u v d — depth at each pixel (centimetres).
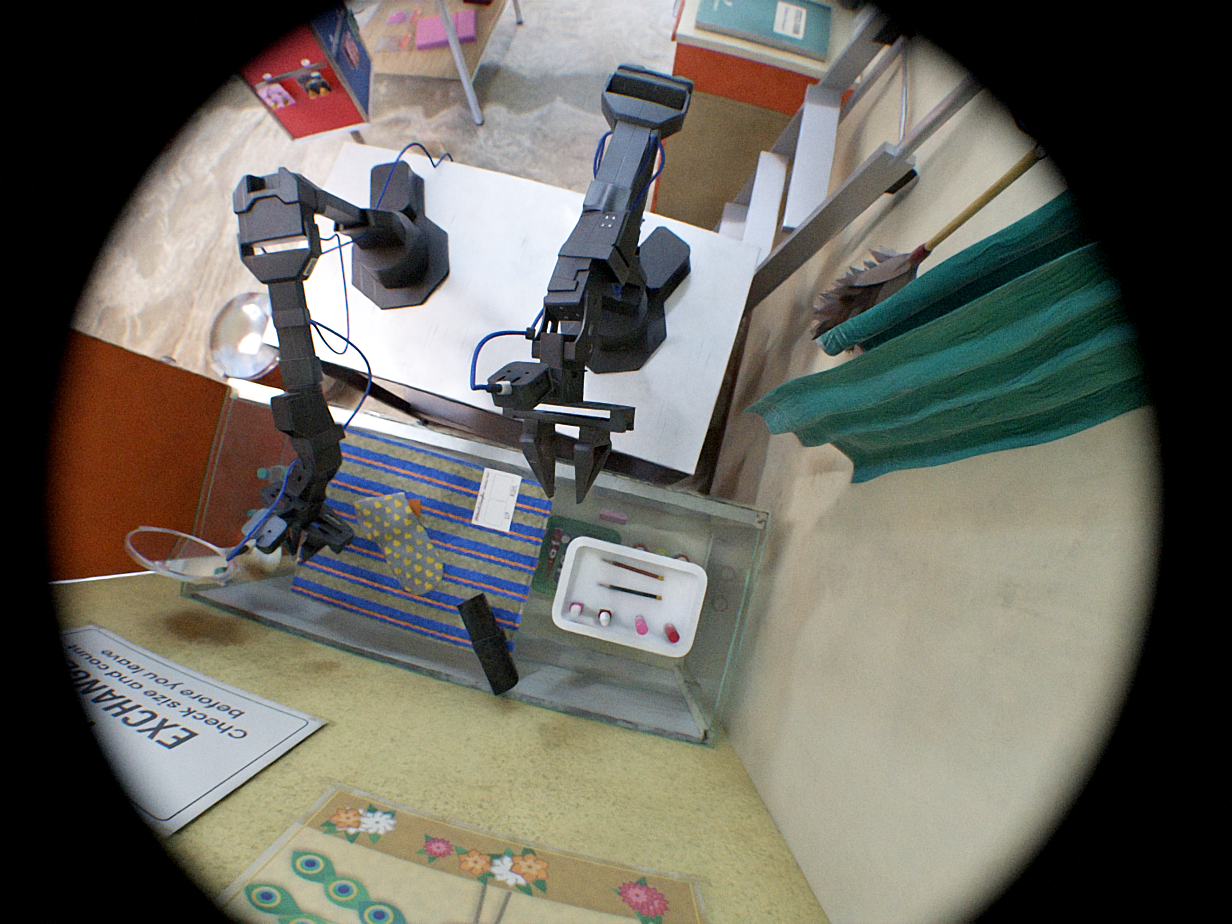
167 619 77.3
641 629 81.5
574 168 189.6
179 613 81.5
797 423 60.5
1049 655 31.7
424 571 88.9
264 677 70.1
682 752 83.9
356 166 95.5
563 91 190.9
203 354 188.1
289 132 123.6
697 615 86.8
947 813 36.7
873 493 64.4
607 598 88.9
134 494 87.9
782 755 70.6
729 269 94.1
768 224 113.2
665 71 191.0
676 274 91.9
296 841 40.3
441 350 93.9
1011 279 32.7
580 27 192.2
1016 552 37.6
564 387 49.1
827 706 62.1
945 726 40.5
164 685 56.9
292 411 59.3
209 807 40.5
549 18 192.5
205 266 189.5
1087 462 31.9
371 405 186.7
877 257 59.9
